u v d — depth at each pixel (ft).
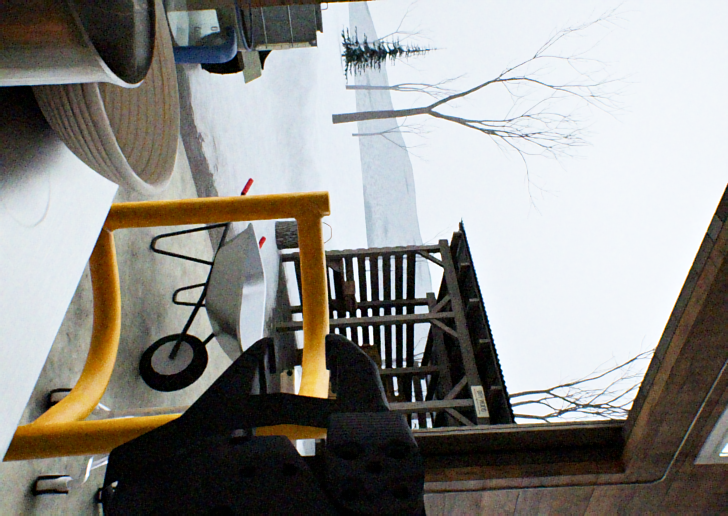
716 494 10.991
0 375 1.587
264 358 0.624
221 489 0.403
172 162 2.225
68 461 8.032
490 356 25.049
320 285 6.359
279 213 6.269
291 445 0.442
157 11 2.225
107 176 1.867
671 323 8.523
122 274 10.128
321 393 5.340
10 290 1.651
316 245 6.311
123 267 10.188
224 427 0.449
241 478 0.410
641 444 9.862
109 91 2.199
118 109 2.215
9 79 0.404
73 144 1.758
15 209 1.699
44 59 0.380
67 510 7.956
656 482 10.616
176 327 12.818
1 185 1.642
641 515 11.477
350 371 0.597
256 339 12.029
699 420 9.469
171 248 12.802
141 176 2.084
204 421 0.460
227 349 11.061
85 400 5.650
